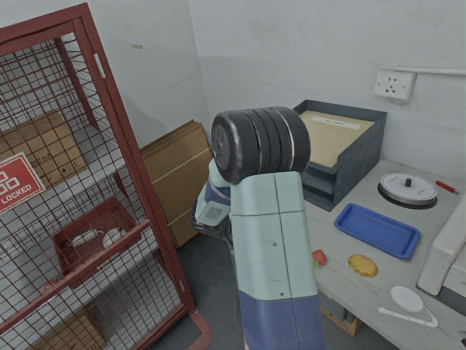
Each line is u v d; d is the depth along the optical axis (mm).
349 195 831
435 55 701
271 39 1096
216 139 344
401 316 543
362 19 800
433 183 785
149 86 1443
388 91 801
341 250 692
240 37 1229
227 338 1167
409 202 734
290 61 1068
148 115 1494
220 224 640
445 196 739
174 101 1565
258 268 287
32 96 1139
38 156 799
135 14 1283
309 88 1052
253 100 1346
